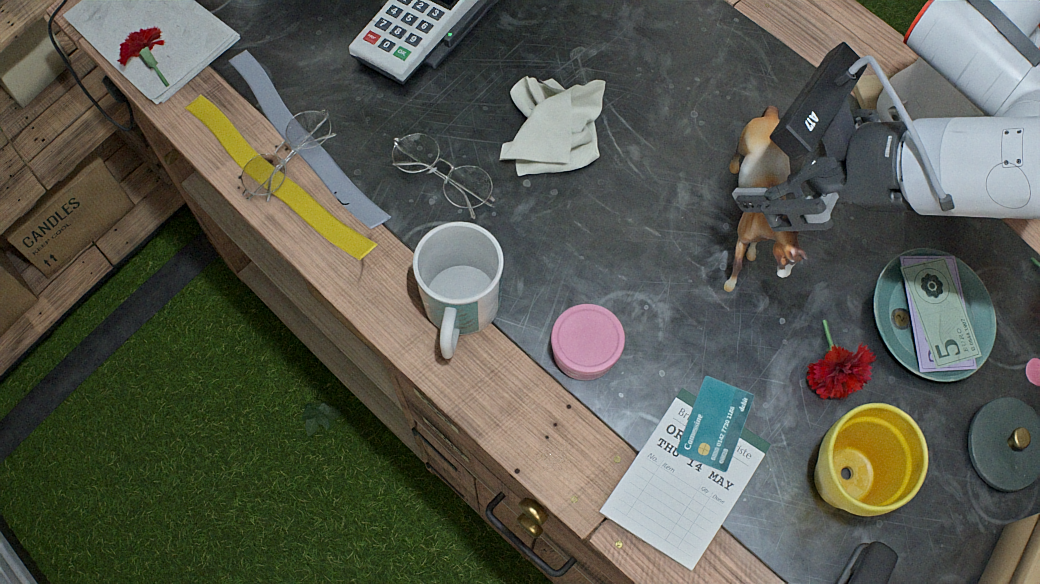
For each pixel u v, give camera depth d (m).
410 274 0.925
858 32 1.065
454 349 0.863
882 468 0.824
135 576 1.653
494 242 0.834
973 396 0.879
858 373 0.846
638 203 0.961
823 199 0.708
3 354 1.710
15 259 1.797
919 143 0.621
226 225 1.439
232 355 1.843
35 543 1.667
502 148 0.981
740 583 0.807
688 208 0.960
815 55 1.047
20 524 1.680
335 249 0.935
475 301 0.817
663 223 0.952
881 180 0.668
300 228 0.944
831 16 1.074
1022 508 0.830
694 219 0.955
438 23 1.003
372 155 0.980
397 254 0.934
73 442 1.751
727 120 1.005
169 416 1.777
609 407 0.874
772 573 0.811
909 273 0.910
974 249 0.948
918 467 0.764
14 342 1.722
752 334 0.905
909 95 0.932
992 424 0.851
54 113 1.535
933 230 0.956
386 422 1.716
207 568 1.667
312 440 1.777
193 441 1.757
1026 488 0.838
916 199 0.651
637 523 0.822
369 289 0.918
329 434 1.782
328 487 1.730
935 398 0.878
